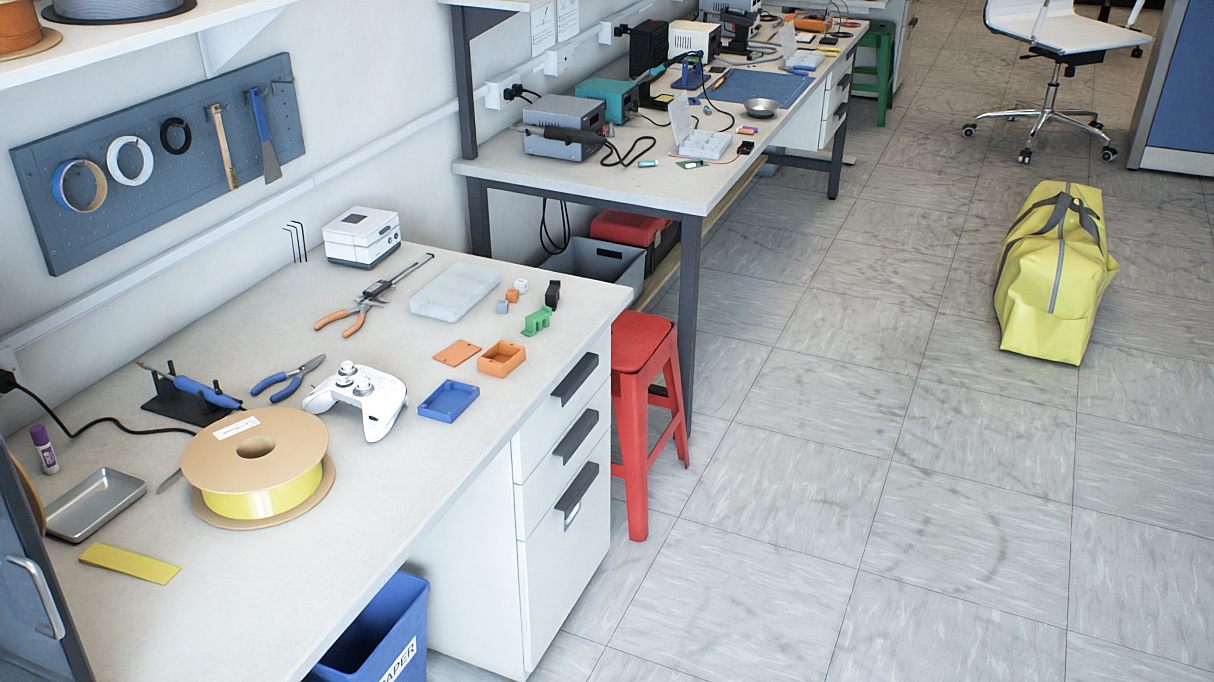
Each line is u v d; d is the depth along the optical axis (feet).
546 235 10.436
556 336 5.859
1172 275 11.829
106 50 4.017
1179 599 7.323
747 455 8.807
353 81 6.950
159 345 5.775
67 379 5.269
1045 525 8.014
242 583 4.120
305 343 5.793
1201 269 11.963
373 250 6.574
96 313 5.351
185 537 4.363
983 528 7.981
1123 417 9.313
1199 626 7.100
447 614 6.578
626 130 9.067
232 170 5.848
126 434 5.022
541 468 5.922
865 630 7.054
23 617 3.311
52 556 4.264
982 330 10.713
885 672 6.734
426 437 4.994
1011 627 7.083
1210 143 14.161
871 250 12.440
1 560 3.175
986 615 7.180
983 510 8.170
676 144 8.741
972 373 9.971
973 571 7.563
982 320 10.901
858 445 8.934
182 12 4.472
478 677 6.697
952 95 18.043
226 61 5.651
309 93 6.554
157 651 3.812
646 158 8.439
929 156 15.329
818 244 12.595
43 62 3.779
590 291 6.350
